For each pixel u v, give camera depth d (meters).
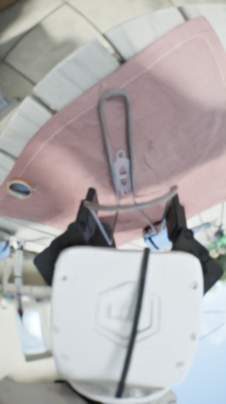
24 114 0.091
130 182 0.189
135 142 0.142
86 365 0.051
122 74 0.082
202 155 0.167
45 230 0.265
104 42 0.398
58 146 0.128
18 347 1.099
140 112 0.113
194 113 0.118
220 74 0.080
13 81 0.428
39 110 0.093
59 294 0.078
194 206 0.294
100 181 0.179
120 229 0.316
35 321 1.673
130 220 0.286
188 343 0.059
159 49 0.066
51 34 0.289
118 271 0.087
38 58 0.380
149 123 0.125
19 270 0.258
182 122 0.127
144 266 0.087
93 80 0.084
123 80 0.087
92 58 0.069
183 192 0.238
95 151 0.142
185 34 0.051
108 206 0.088
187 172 0.191
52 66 0.446
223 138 0.147
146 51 0.067
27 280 1.916
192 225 0.399
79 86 0.086
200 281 0.084
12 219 0.212
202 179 0.214
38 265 0.107
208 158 0.173
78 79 0.081
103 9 0.224
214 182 0.229
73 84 0.083
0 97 0.388
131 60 0.072
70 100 0.094
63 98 0.091
